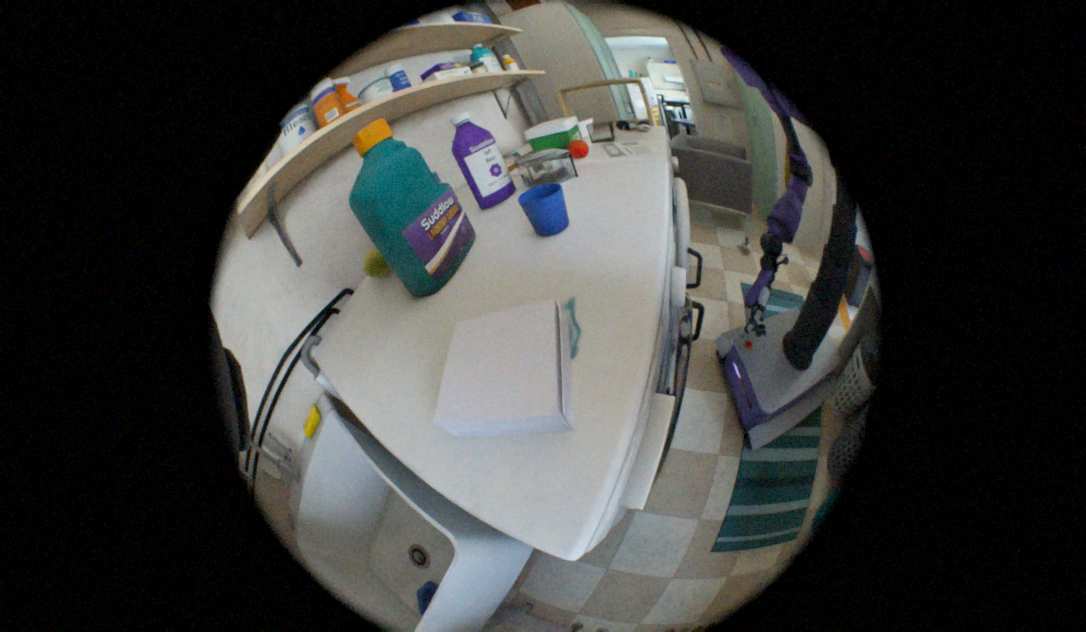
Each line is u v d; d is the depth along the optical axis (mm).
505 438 191
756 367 743
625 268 266
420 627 102
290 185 272
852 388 416
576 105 1076
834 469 352
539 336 199
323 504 357
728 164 1094
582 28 521
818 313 455
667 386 375
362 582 268
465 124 380
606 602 554
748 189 1123
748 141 1343
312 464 368
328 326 543
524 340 201
